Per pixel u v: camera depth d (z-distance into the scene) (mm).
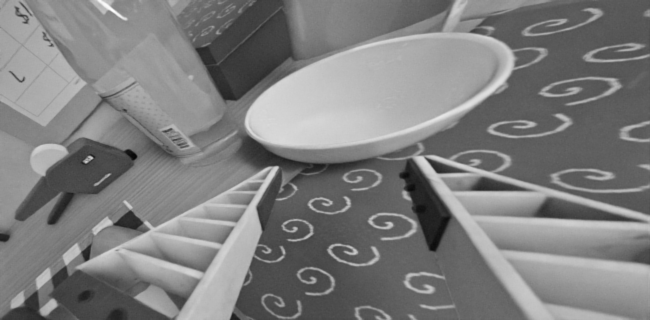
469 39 94
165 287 69
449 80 107
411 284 102
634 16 103
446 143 120
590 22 110
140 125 177
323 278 123
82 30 108
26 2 109
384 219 120
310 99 158
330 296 117
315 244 133
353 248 121
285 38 212
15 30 284
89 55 118
